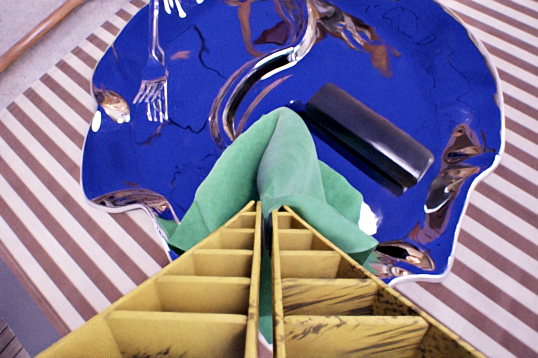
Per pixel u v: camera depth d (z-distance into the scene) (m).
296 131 0.184
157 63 0.294
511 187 0.231
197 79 0.290
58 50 0.994
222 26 0.312
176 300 0.070
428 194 0.229
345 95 0.242
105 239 0.245
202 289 0.067
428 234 0.212
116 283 0.231
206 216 0.218
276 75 0.282
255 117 0.249
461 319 0.202
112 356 0.061
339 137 0.249
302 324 0.056
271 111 0.251
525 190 0.229
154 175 0.257
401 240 0.217
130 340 0.060
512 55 0.274
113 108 0.269
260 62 0.271
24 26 0.871
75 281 0.234
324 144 0.254
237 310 0.071
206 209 0.220
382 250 0.213
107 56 0.290
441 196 0.222
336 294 0.068
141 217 0.249
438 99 0.256
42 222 0.255
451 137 0.239
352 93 0.269
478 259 0.215
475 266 0.213
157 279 0.067
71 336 0.051
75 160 0.274
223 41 0.305
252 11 0.316
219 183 0.223
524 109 0.254
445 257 0.197
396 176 0.229
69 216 0.255
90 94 0.301
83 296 0.230
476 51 0.250
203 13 0.321
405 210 0.228
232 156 0.227
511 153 0.241
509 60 0.273
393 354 0.061
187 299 0.069
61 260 0.242
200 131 0.268
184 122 0.273
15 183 0.271
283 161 0.136
